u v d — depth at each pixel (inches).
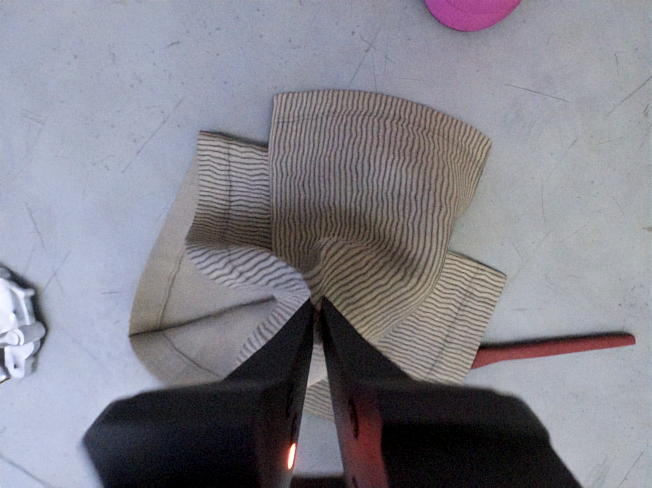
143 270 8.00
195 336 7.99
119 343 8.92
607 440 8.17
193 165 8.12
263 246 7.97
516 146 7.56
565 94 7.36
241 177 7.84
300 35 7.66
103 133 8.29
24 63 8.25
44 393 9.28
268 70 7.80
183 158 8.20
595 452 8.23
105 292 8.78
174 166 8.25
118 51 8.03
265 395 1.98
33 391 9.30
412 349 8.04
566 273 7.80
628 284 7.71
